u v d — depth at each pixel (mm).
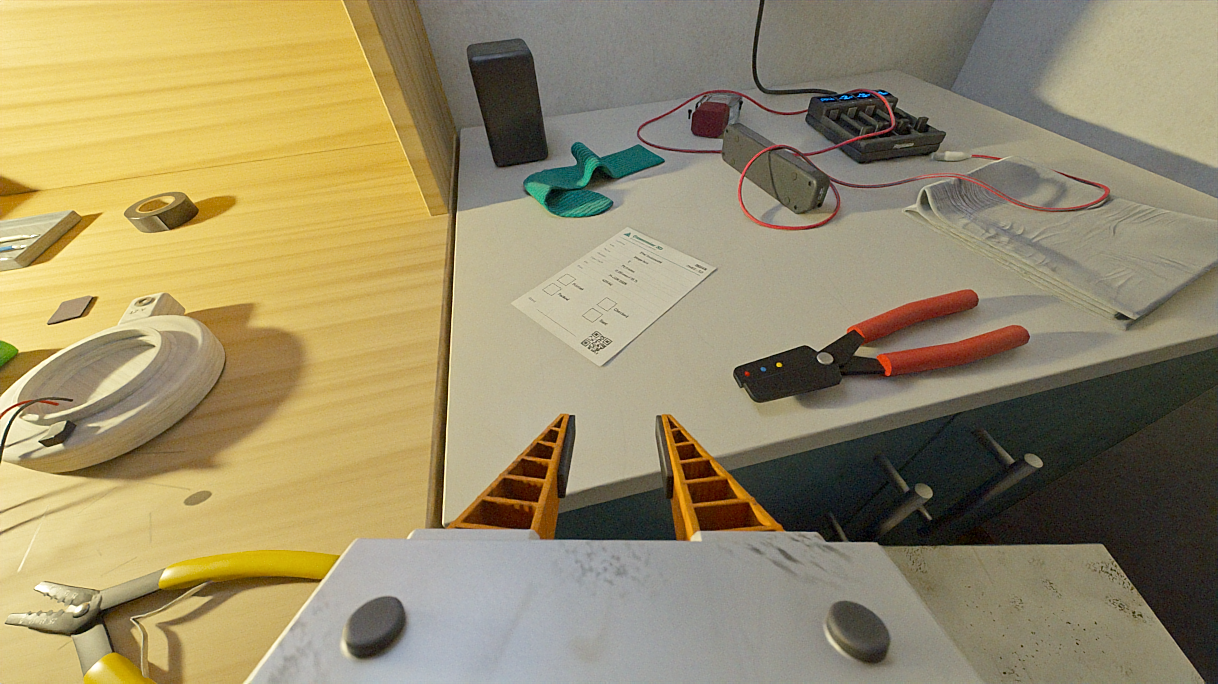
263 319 353
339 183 521
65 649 199
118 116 515
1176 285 308
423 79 469
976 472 459
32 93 483
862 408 267
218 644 197
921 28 679
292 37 500
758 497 350
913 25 672
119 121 518
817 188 387
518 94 474
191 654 195
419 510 236
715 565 55
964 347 277
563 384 291
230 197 509
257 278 393
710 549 57
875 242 385
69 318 364
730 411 270
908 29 675
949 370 283
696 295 347
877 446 328
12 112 491
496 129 493
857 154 483
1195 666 596
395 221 452
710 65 646
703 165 506
